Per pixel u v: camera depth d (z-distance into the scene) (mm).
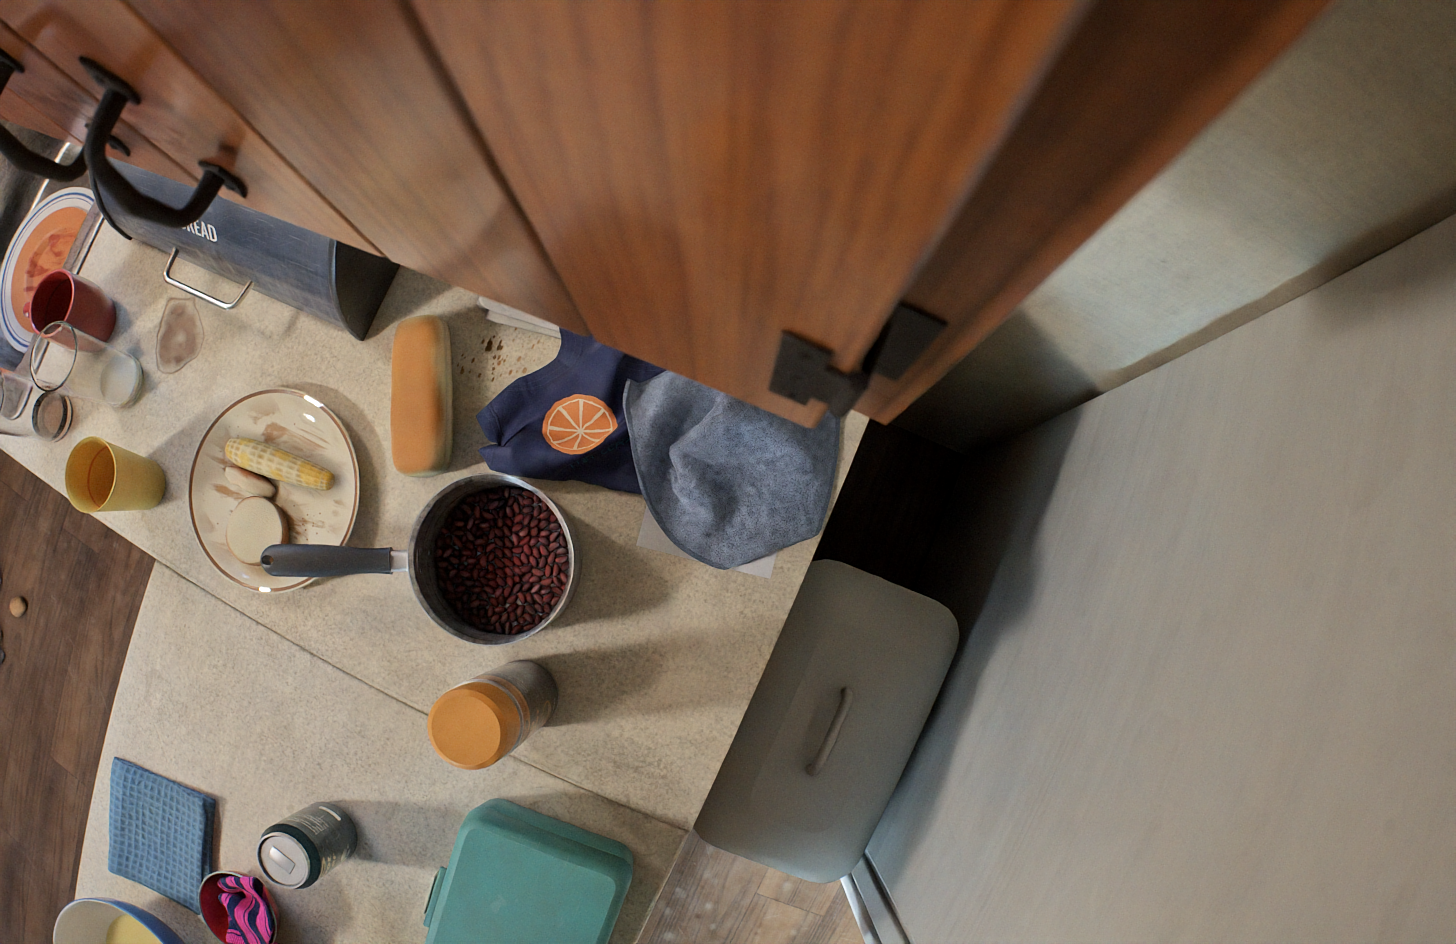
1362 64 359
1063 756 701
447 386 821
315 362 854
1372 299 464
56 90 262
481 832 712
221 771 803
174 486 841
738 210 164
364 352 854
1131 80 104
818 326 214
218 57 176
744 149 137
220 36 162
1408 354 408
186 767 803
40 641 1728
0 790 1678
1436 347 379
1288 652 444
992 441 1554
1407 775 293
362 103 179
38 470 847
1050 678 811
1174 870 455
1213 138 507
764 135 130
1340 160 446
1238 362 656
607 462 831
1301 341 554
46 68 233
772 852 1078
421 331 809
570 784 800
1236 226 589
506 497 824
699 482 800
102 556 1752
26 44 212
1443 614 313
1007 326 1018
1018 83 90
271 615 823
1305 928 310
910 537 1729
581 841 744
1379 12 315
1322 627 418
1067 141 127
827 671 1099
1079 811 622
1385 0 305
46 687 1713
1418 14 297
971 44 87
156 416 851
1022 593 1006
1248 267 632
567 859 709
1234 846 408
